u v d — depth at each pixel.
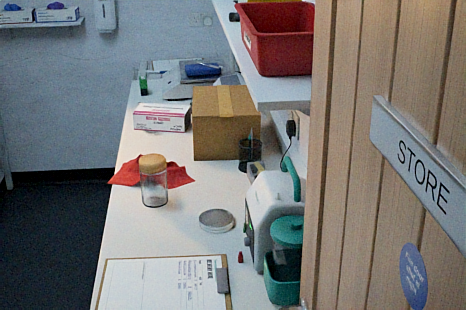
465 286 0.477
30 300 2.552
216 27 3.359
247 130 1.920
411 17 0.572
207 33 3.367
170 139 2.130
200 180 1.822
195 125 1.905
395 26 0.616
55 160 3.569
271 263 1.343
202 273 1.361
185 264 1.395
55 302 2.542
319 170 0.956
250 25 1.209
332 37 0.860
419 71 0.559
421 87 0.556
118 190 1.763
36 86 3.378
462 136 0.477
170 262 1.403
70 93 3.416
